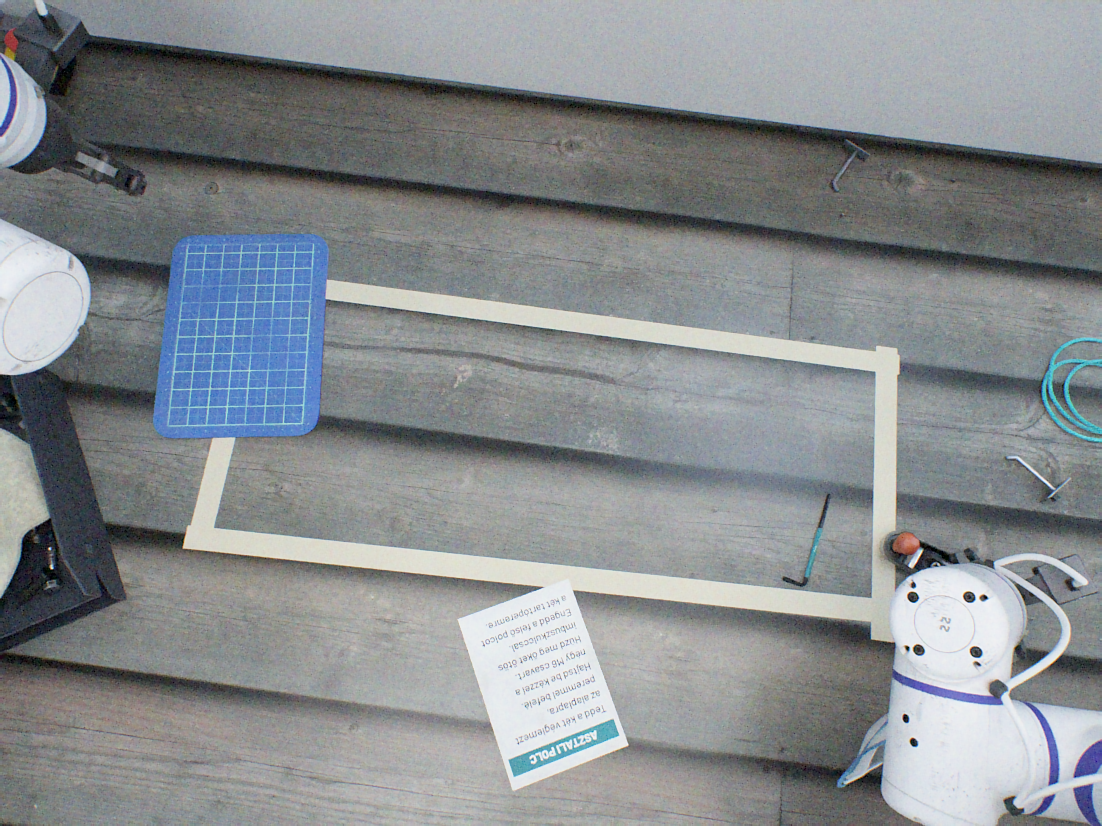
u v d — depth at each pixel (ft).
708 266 3.873
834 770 3.249
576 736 3.262
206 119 4.045
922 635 2.458
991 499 3.579
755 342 3.767
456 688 3.307
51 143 2.442
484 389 3.674
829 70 3.721
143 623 3.353
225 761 3.211
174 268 3.801
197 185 3.938
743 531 3.515
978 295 3.860
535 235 3.900
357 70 4.146
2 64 2.182
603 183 3.990
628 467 3.585
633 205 3.958
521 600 3.409
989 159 4.076
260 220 3.892
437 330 3.750
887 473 3.601
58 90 4.021
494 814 3.177
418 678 3.315
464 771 3.219
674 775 3.231
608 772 3.229
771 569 3.471
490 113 4.090
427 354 3.716
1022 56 3.492
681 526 3.515
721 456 3.608
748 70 3.789
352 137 4.033
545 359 3.721
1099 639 3.417
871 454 3.626
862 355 3.759
